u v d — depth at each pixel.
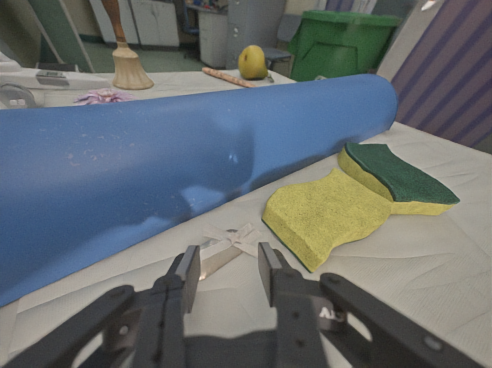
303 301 0.062
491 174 0.278
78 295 0.121
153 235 0.153
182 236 0.158
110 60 3.021
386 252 0.167
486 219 0.211
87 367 0.069
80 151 0.119
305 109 0.223
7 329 0.110
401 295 0.142
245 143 0.177
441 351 0.053
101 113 0.138
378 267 0.156
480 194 0.242
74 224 0.116
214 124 0.165
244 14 2.345
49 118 0.125
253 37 2.517
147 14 3.519
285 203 0.161
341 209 0.162
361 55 1.340
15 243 0.105
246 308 0.125
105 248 0.132
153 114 0.150
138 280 0.130
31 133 0.115
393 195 0.189
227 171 0.170
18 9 2.430
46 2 1.487
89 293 0.122
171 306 0.061
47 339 0.058
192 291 0.099
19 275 0.110
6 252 0.104
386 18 1.208
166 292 0.075
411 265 0.161
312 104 0.231
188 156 0.150
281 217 0.150
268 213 0.163
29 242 0.107
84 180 0.117
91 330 0.061
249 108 0.190
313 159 0.247
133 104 0.156
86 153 0.120
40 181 0.108
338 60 1.373
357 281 0.146
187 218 0.166
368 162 0.225
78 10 3.418
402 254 0.168
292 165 0.224
